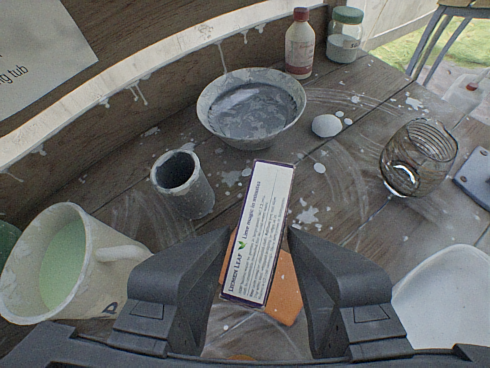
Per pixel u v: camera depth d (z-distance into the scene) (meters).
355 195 0.286
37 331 0.054
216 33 1.040
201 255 0.089
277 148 0.342
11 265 0.156
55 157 0.319
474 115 1.362
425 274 0.212
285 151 0.337
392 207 0.270
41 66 0.224
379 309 0.060
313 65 0.447
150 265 0.075
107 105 0.322
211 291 0.105
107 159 0.381
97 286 0.159
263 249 0.121
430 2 1.890
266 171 0.132
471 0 0.609
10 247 0.234
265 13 1.093
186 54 0.344
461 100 0.867
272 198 0.128
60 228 0.202
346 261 0.078
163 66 0.335
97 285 0.159
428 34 0.746
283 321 0.203
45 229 0.187
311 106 0.381
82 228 0.201
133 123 0.376
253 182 0.132
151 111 0.382
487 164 0.269
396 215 0.264
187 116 0.407
